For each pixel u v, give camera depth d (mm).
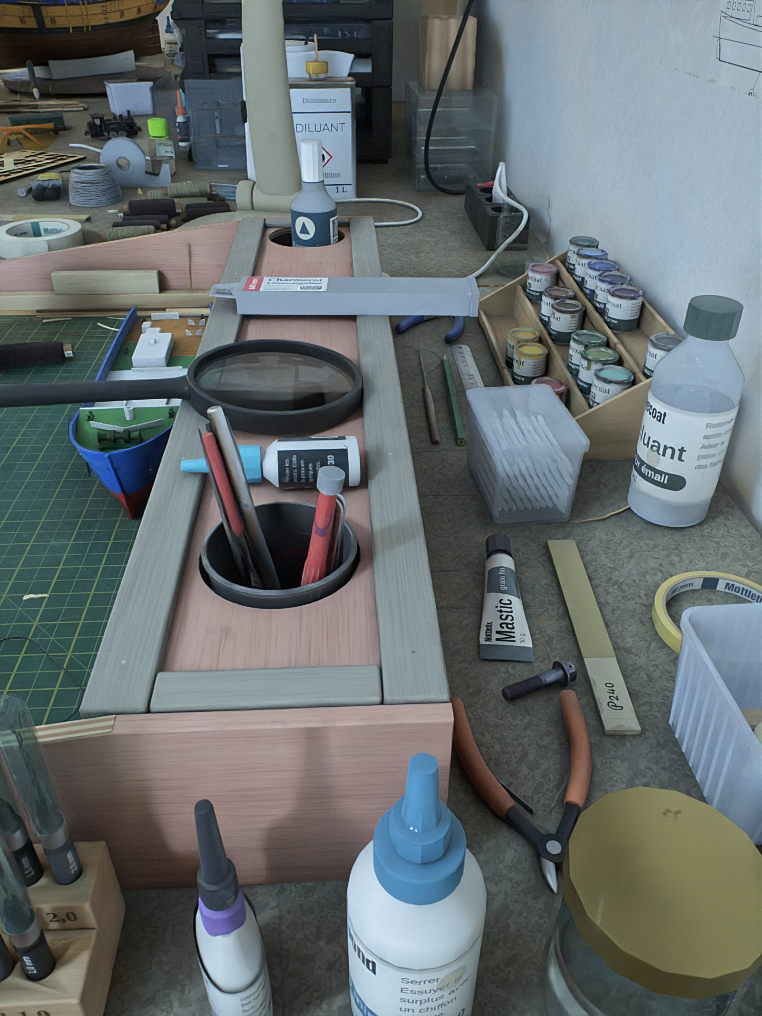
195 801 312
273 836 327
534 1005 307
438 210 1243
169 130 1767
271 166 1035
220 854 253
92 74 2275
